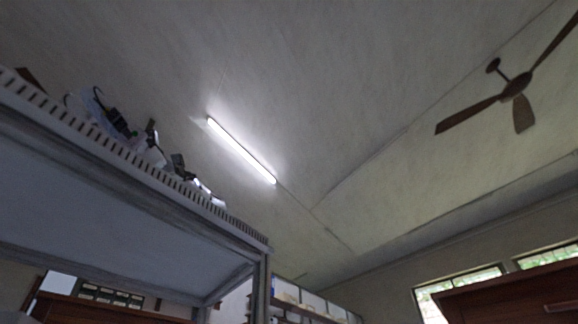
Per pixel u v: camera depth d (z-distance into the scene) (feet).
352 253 15.431
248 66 6.215
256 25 5.484
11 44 5.902
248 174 9.552
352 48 5.829
